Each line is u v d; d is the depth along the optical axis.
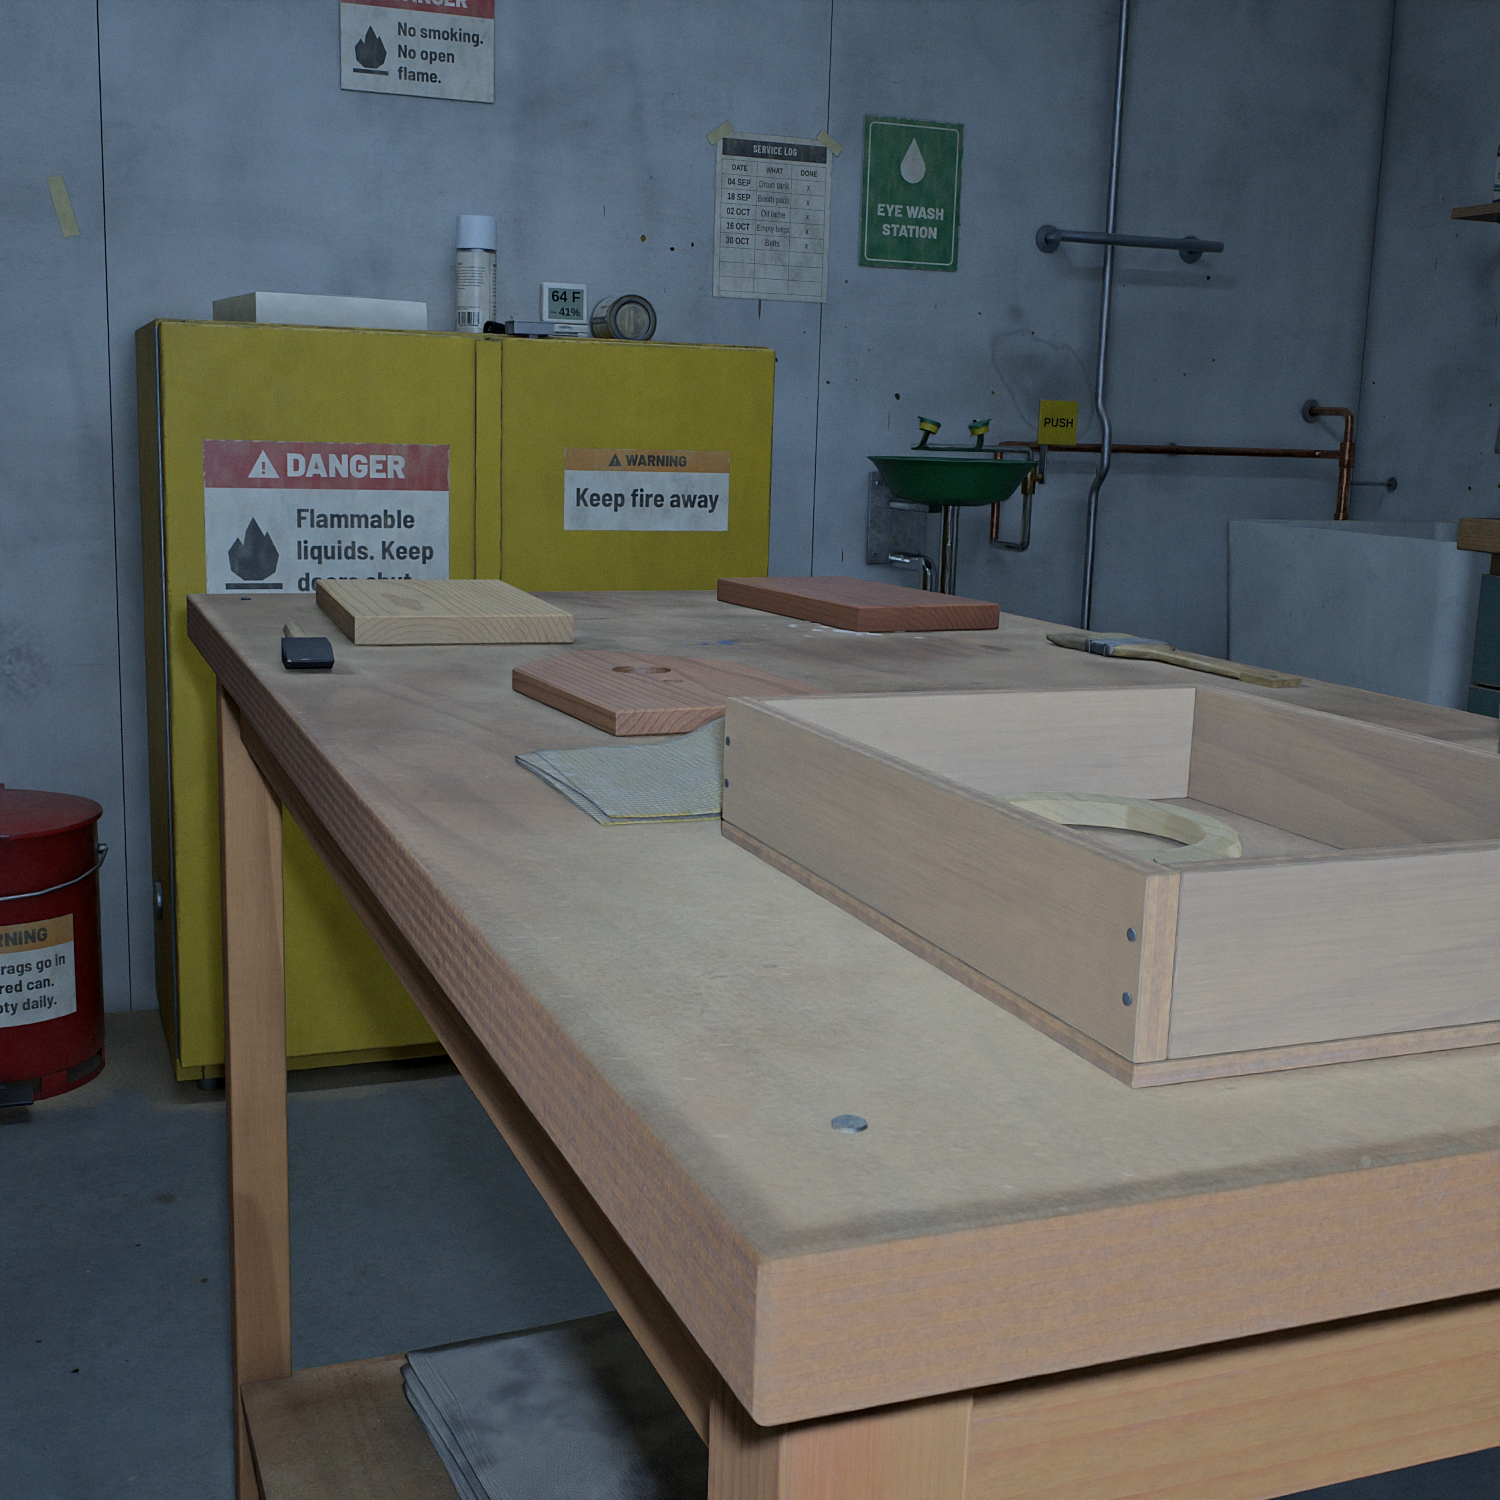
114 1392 1.869
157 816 2.815
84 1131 2.535
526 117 3.014
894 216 3.281
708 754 0.758
